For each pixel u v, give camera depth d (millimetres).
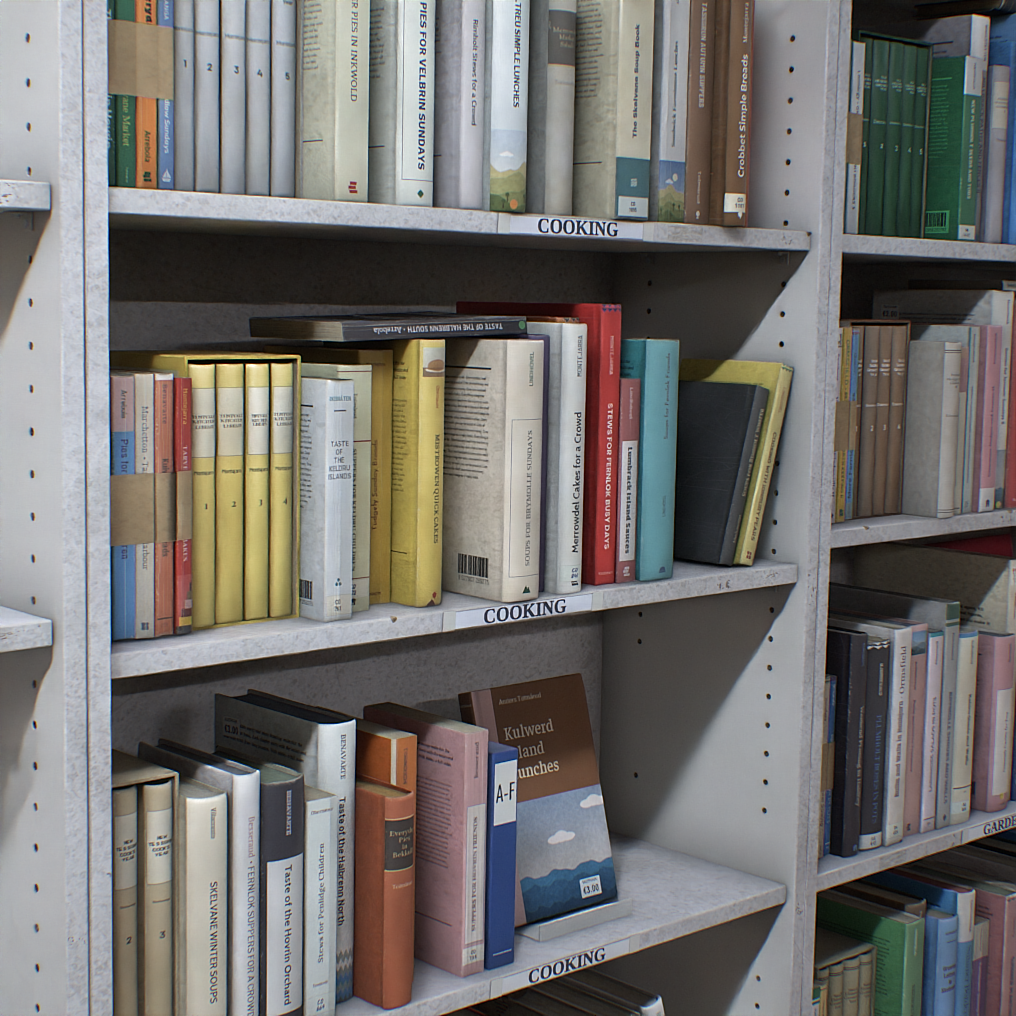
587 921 1678
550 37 1513
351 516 1412
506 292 1838
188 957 1359
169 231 1555
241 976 1381
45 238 1212
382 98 1417
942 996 2047
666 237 1605
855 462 1897
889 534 1875
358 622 1413
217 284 1604
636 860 1885
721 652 1858
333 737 1456
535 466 1518
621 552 1632
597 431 1602
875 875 2141
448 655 1832
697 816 1897
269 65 1364
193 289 1588
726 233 1659
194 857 1350
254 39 1353
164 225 1422
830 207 1742
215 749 1565
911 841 1971
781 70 1756
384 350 1475
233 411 1363
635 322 1917
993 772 2085
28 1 1209
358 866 1487
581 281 1908
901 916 2016
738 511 1738
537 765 1707
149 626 1316
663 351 1628
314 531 1408
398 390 1481
